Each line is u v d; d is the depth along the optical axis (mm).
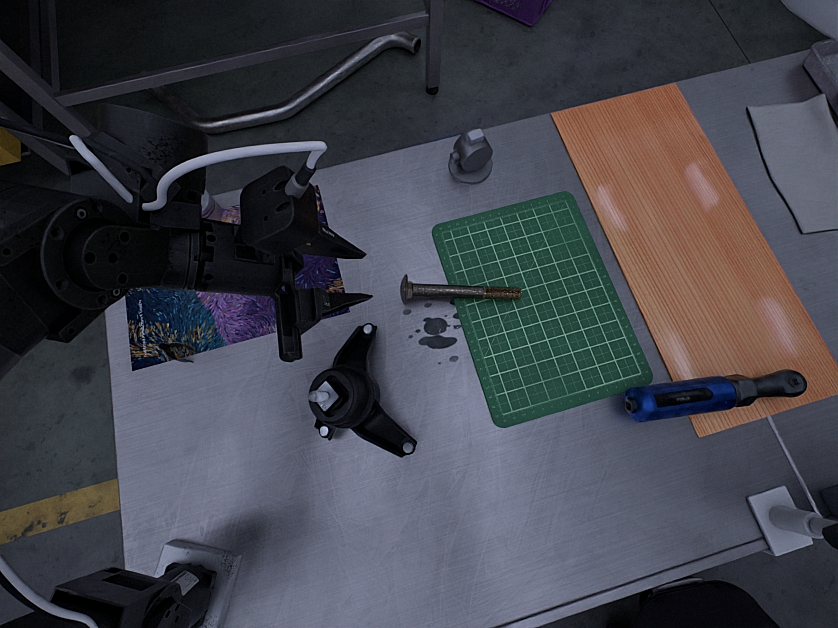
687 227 566
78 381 1396
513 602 446
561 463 485
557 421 498
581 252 556
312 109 1703
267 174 262
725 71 644
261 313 537
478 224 568
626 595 447
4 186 195
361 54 1709
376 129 1674
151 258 237
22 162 1638
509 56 1776
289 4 1865
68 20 1844
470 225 568
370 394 432
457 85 1734
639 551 459
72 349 1426
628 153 600
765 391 472
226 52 1789
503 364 514
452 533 465
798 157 596
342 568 455
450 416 500
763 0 1859
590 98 1713
